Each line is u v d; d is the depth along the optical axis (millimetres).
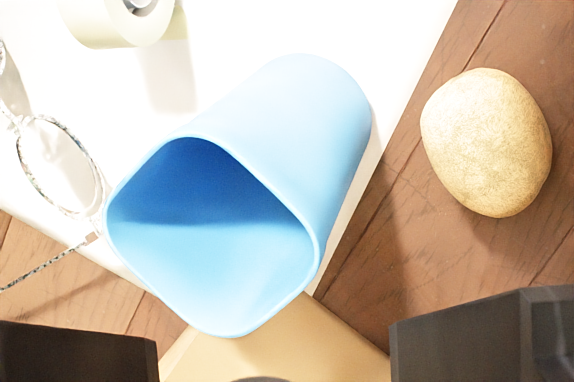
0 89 500
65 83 486
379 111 442
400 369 185
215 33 450
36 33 479
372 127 446
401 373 184
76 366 152
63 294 545
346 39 433
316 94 407
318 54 440
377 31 427
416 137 442
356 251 476
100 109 486
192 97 468
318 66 424
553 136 423
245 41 448
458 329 151
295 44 441
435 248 462
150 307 529
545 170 398
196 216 417
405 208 458
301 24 436
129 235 392
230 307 397
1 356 127
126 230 391
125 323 539
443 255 463
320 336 485
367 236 471
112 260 523
